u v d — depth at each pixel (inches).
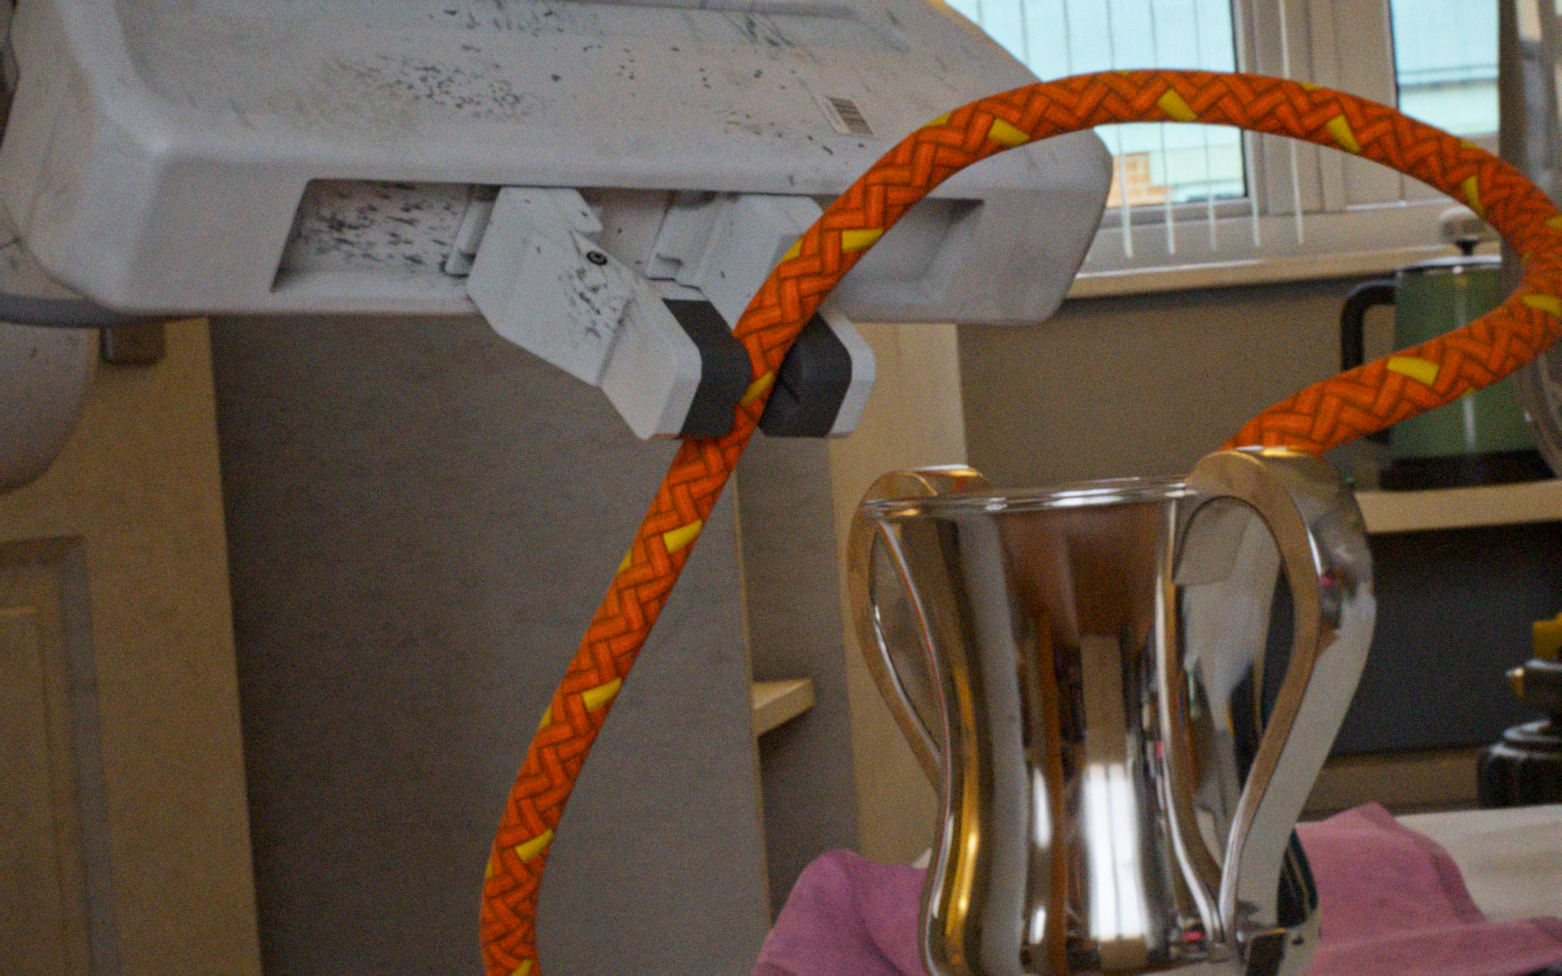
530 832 28.80
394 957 97.37
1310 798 163.88
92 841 85.29
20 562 84.20
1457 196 27.17
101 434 85.98
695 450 28.12
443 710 97.10
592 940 96.76
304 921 97.63
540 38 29.47
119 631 86.07
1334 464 176.42
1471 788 163.38
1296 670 22.99
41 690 84.30
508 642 96.88
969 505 23.84
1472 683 175.86
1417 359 24.58
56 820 84.64
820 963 37.88
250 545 97.62
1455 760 163.98
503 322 28.23
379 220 28.24
